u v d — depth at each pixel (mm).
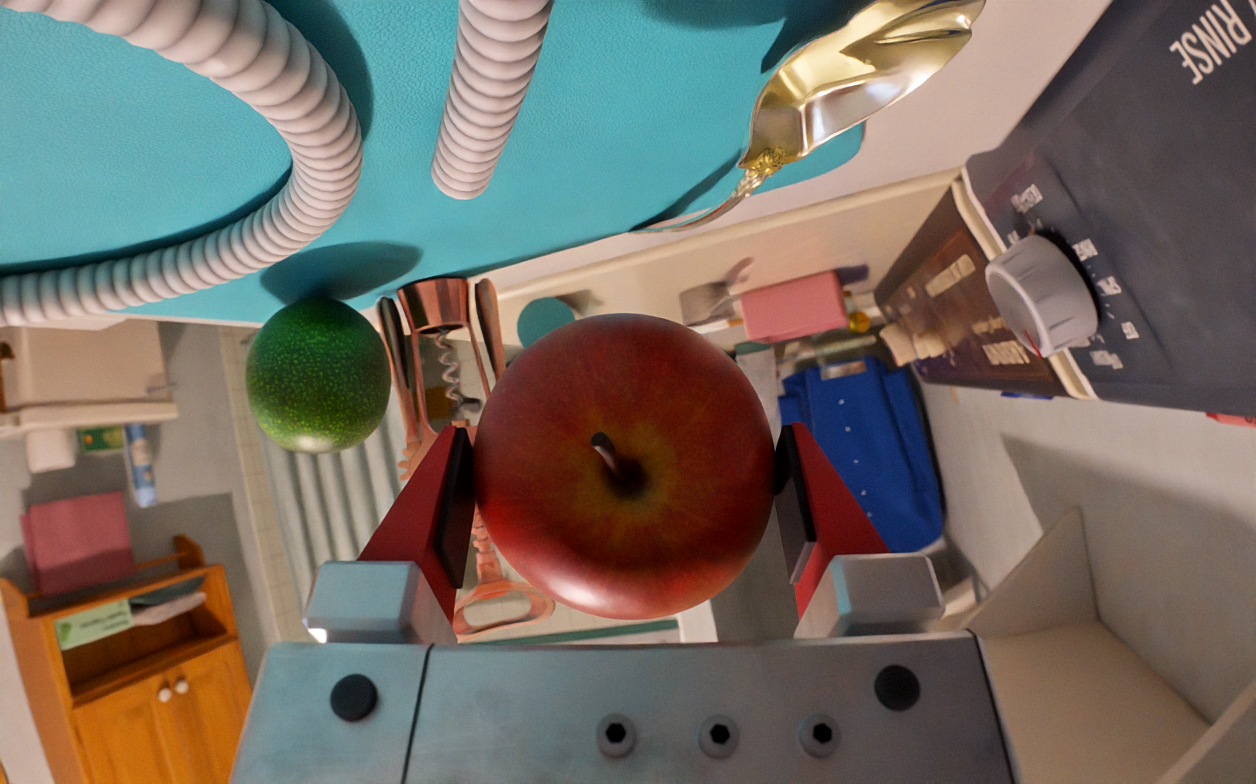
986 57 217
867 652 91
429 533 116
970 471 1786
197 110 144
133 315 297
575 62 165
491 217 269
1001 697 826
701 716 85
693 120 216
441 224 265
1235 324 230
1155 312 286
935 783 79
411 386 3131
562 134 206
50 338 1581
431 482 125
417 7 129
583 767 80
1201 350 263
